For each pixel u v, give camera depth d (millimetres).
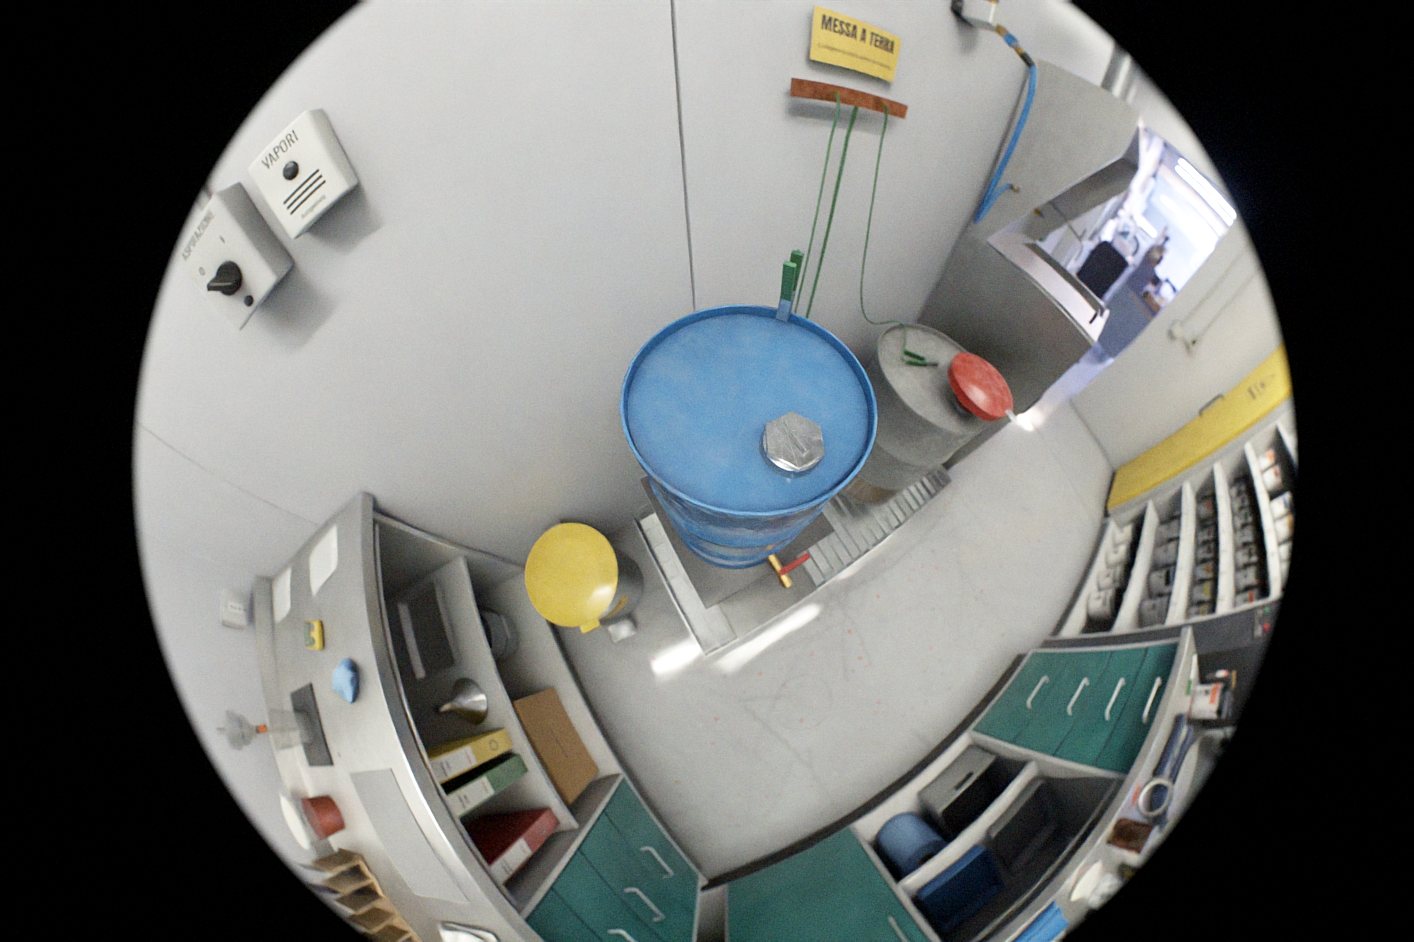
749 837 726
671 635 1109
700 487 330
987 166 452
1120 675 346
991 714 742
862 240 591
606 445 788
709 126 279
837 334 899
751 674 1040
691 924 322
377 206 151
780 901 399
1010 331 716
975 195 552
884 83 247
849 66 212
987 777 621
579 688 982
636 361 390
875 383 780
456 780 356
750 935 281
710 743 925
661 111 240
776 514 300
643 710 981
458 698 531
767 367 397
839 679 1013
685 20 134
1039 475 1337
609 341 533
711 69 204
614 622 1127
